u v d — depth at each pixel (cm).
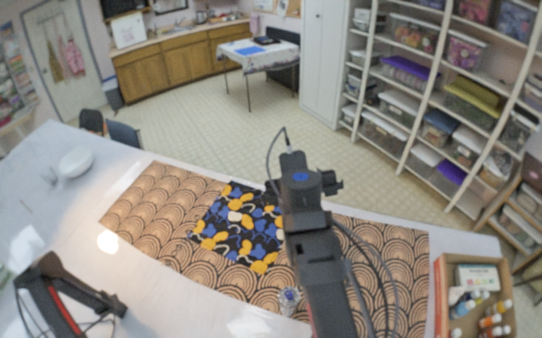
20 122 220.3
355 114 227.9
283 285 68.9
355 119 223.3
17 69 196.4
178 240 80.5
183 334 55.4
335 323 23.8
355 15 171.8
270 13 311.0
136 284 66.1
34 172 107.2
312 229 34.6
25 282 24.2
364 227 84.4
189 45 324.2
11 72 192.7
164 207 91.9
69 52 244.4
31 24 182.4
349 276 26.6
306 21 218.0
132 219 86.4
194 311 61.5
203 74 365.0
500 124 108.0
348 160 222.5
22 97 225.2
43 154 121.8
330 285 27.0
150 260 73.8
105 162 114.2
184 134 259.0
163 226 84.8
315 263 28.1
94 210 88.7
